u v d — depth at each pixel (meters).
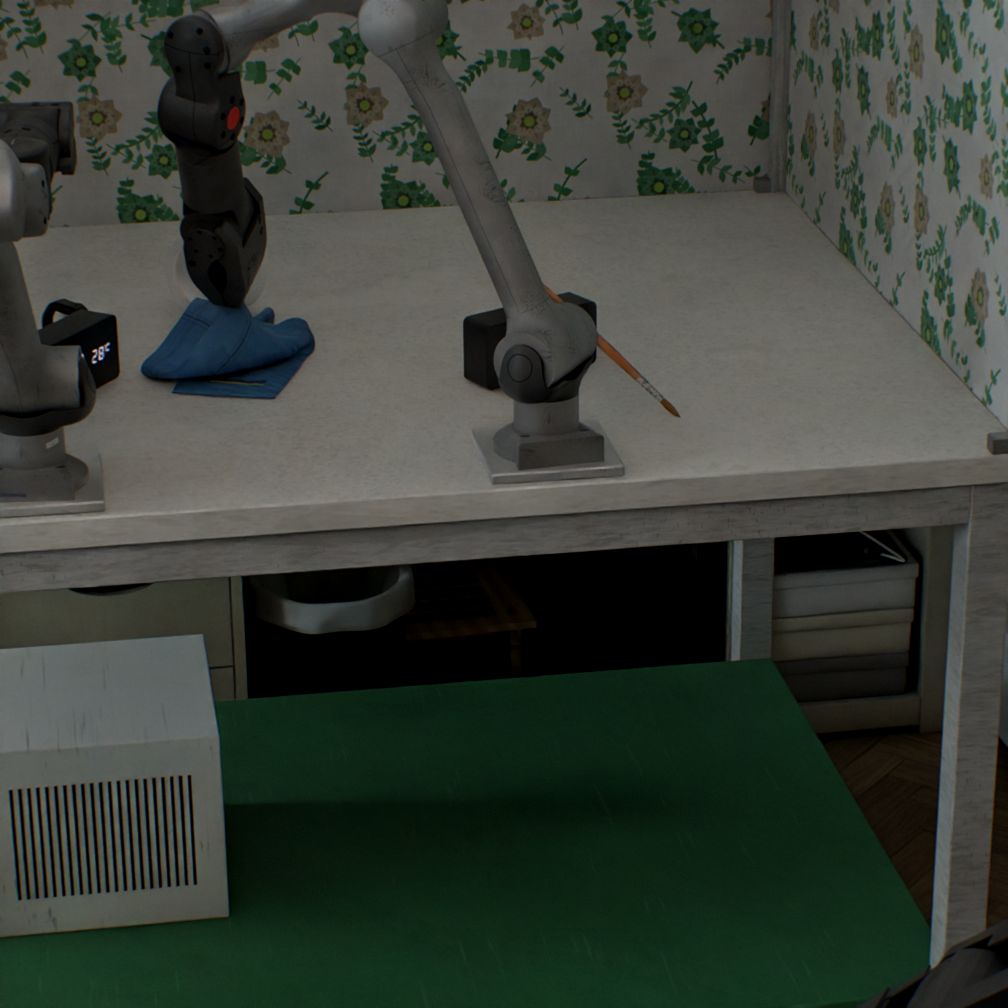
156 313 3.261
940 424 2.905
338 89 3.578
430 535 2.766
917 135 3.123
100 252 3.484
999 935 1.261
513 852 3.421
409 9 2.678
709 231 3.546
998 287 2.888
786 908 3.293
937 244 3.079
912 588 4.153
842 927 3.252
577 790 3.566
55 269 3.421
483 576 4.509
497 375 2.759
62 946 3.227
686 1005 3.102
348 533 2.751
